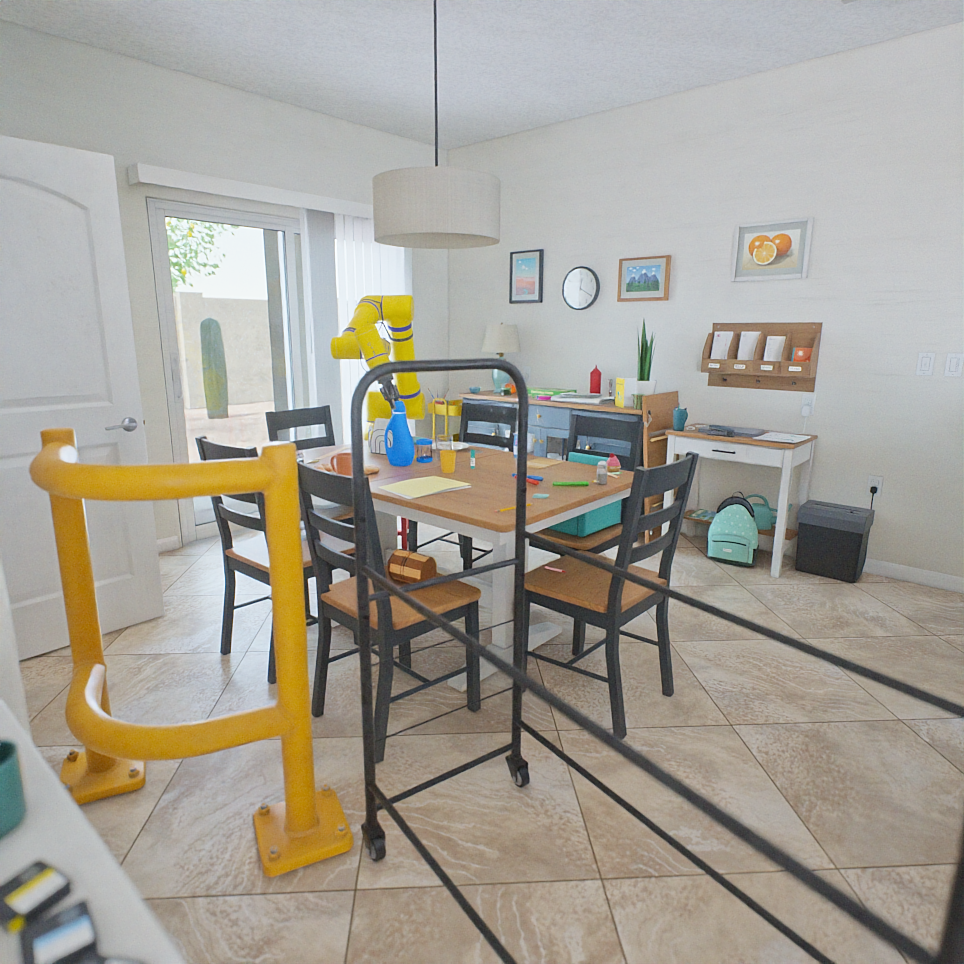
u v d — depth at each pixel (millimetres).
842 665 1078
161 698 2385
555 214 4608
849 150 3371
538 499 2237
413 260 5080
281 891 1570
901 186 3249
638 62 3465
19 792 789
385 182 2350
